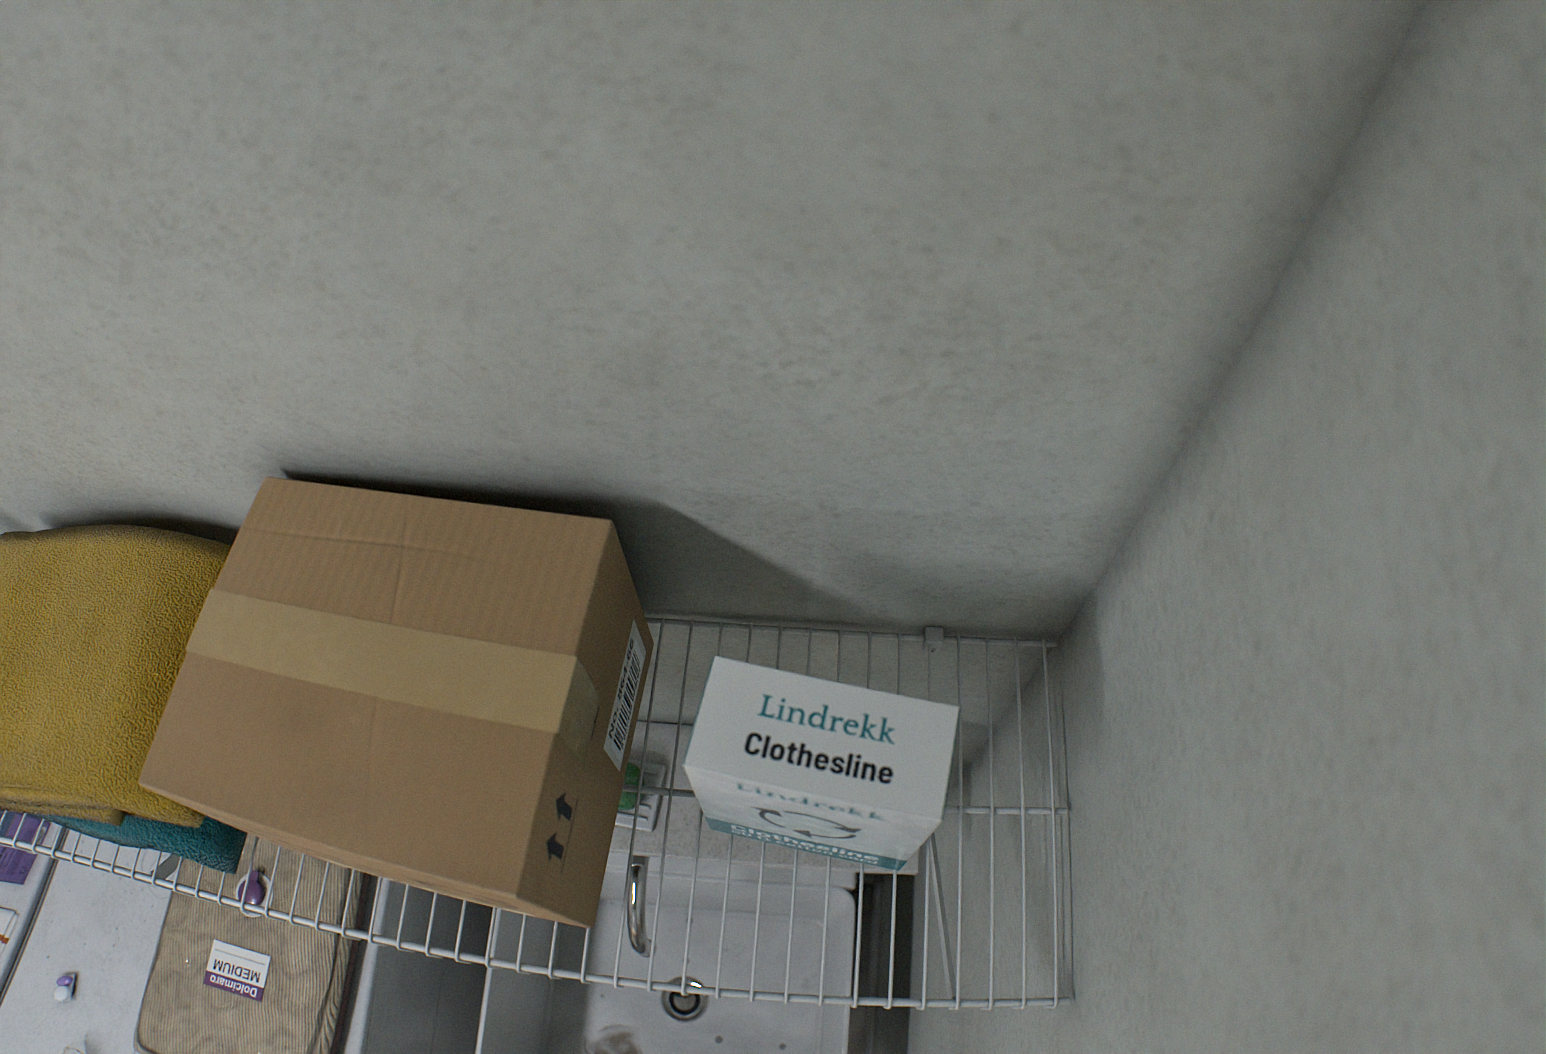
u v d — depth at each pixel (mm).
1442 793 227
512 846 432
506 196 361
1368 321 288
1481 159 214
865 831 511
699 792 520
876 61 295
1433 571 245
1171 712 472
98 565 605
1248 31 258
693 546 627
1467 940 203
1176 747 459
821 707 485
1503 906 192
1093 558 600
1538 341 195
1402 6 235
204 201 357
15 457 586
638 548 636
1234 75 275
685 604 714
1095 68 285
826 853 609
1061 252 367
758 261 389
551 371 466
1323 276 321
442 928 1355
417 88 310
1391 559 272
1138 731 521
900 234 368
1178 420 459
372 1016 1073
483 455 543
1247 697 380
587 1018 1431
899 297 401
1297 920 302
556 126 328
